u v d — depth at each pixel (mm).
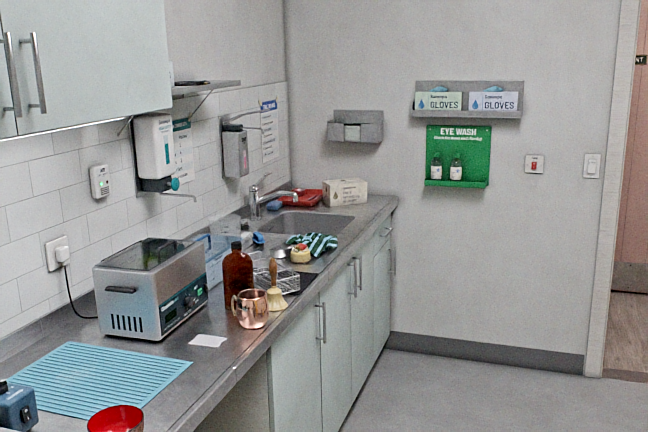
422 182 3285
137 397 1467
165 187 2182
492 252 3259
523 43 2953
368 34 3178
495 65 3019
